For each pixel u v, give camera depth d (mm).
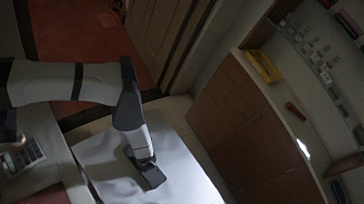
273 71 1029
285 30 862
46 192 575
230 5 921
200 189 808
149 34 1487
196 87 1758
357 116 796
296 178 1070
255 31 856
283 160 1093
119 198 691
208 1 881
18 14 440
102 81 271
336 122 923
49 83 237
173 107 1767
